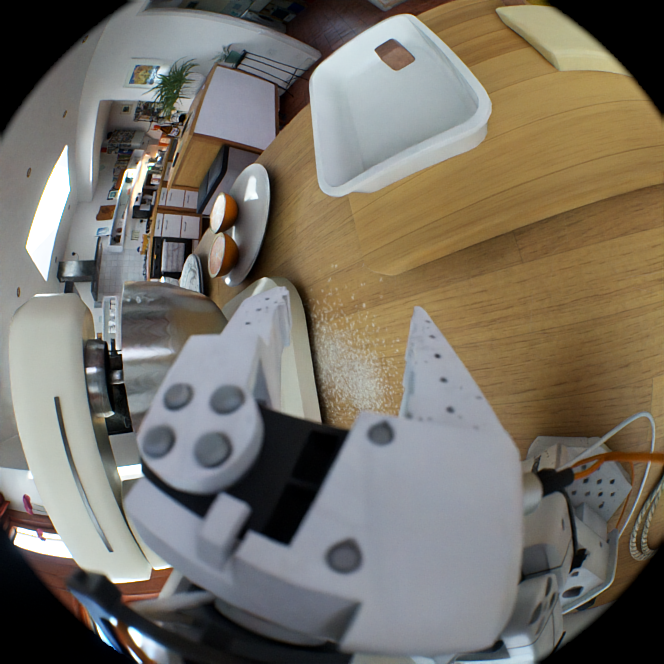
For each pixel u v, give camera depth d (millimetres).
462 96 109
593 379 98
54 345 131
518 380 136
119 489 183
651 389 62
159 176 2813
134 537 146
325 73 169
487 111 79
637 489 52
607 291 90
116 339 2603
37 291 1341
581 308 105
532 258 126
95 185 2388
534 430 125
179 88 1262
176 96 1288
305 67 1684
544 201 94
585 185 73
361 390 231
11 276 726
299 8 1822
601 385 93
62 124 702
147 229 3096
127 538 133
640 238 65
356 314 232
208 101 1306
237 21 878
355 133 179
